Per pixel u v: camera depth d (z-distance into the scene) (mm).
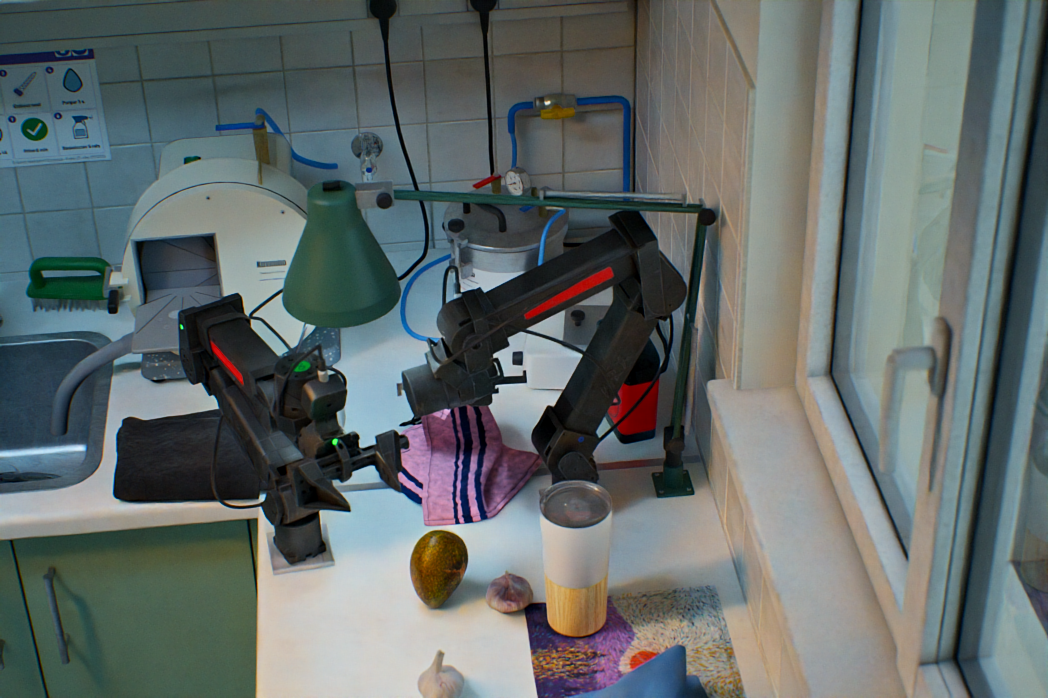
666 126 2736
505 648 2361
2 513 2606
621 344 2422
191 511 2620
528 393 2802
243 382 2419
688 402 2507
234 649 2813
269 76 2938
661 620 2393
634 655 2343
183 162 2820
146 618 2762
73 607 2736
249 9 2819
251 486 2612
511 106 3011
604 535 2286
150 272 2754
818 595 2056
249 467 2628
